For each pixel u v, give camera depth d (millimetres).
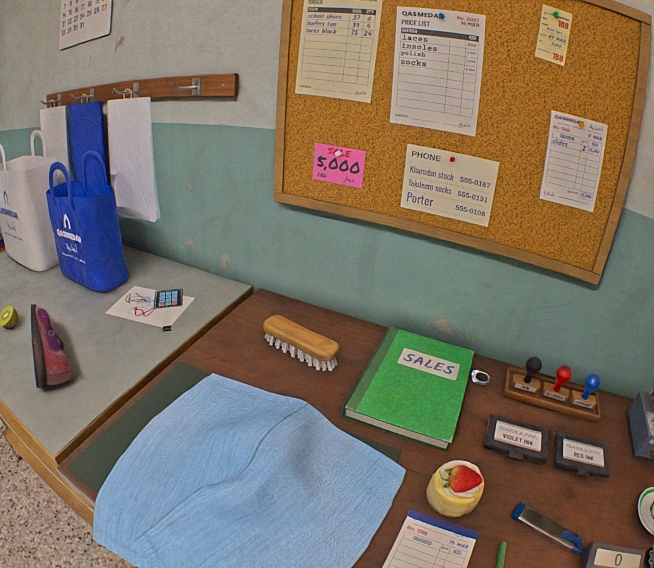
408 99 621
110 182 1041
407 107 628
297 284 915
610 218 551
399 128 652
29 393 584
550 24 458
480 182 634
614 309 628
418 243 752
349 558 421
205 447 538
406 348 763
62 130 971
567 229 601
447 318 795
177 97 820
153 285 938
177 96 801
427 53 569
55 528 995
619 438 582
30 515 1002
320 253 853
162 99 839
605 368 682
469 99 578
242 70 730
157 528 415
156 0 716
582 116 507
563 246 616
